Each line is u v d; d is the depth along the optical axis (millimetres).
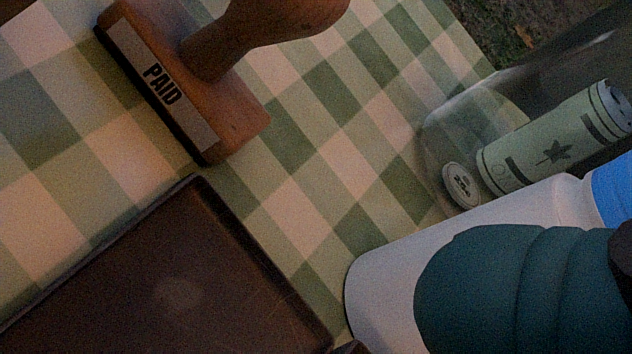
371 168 413
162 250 298
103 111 314
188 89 324
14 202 270
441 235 342
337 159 398
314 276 350
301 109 397
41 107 295
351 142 412
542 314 77
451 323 80
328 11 302
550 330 77
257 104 346
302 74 411
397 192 419
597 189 313
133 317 277
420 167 444
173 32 331
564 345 77
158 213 305
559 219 314
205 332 294
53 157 289
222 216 322
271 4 300
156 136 327
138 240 293
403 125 452
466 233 86
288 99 394
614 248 77
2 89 287
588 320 75
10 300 253
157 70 324
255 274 324
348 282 357
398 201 416
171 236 304
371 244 386
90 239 284
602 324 75
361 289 351
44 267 266
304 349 322
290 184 367
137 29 321
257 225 341
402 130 449
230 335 301
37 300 248
